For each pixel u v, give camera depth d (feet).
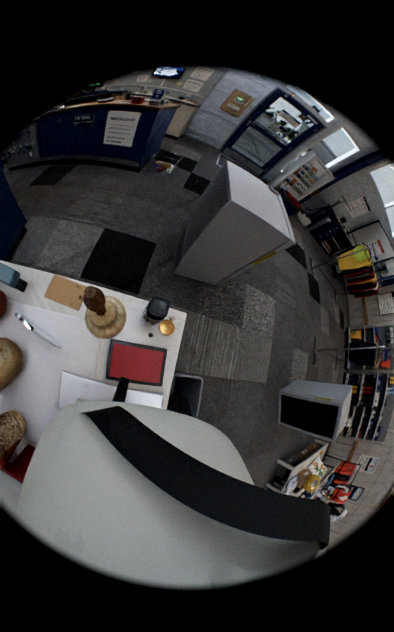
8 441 0.299
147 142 2.740
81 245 3.316
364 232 6.574
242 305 5.147
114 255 3.685
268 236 2.283
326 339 7.999
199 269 3.861
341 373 9.469
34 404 0.632
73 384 0.757
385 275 6.909
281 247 2.477
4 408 0.490
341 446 7.590
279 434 5.547
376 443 4.349
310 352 6.867
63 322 0.794
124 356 0.898
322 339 7.687
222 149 6.174
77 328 0.831
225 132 4.715
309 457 5.142
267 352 5.438
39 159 1.785
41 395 0.670
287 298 6.317
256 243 2.547
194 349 4.325
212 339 4.572
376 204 3.691
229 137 5.055
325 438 3.281
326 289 8.895
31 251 2.643
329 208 6.499
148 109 1.358
